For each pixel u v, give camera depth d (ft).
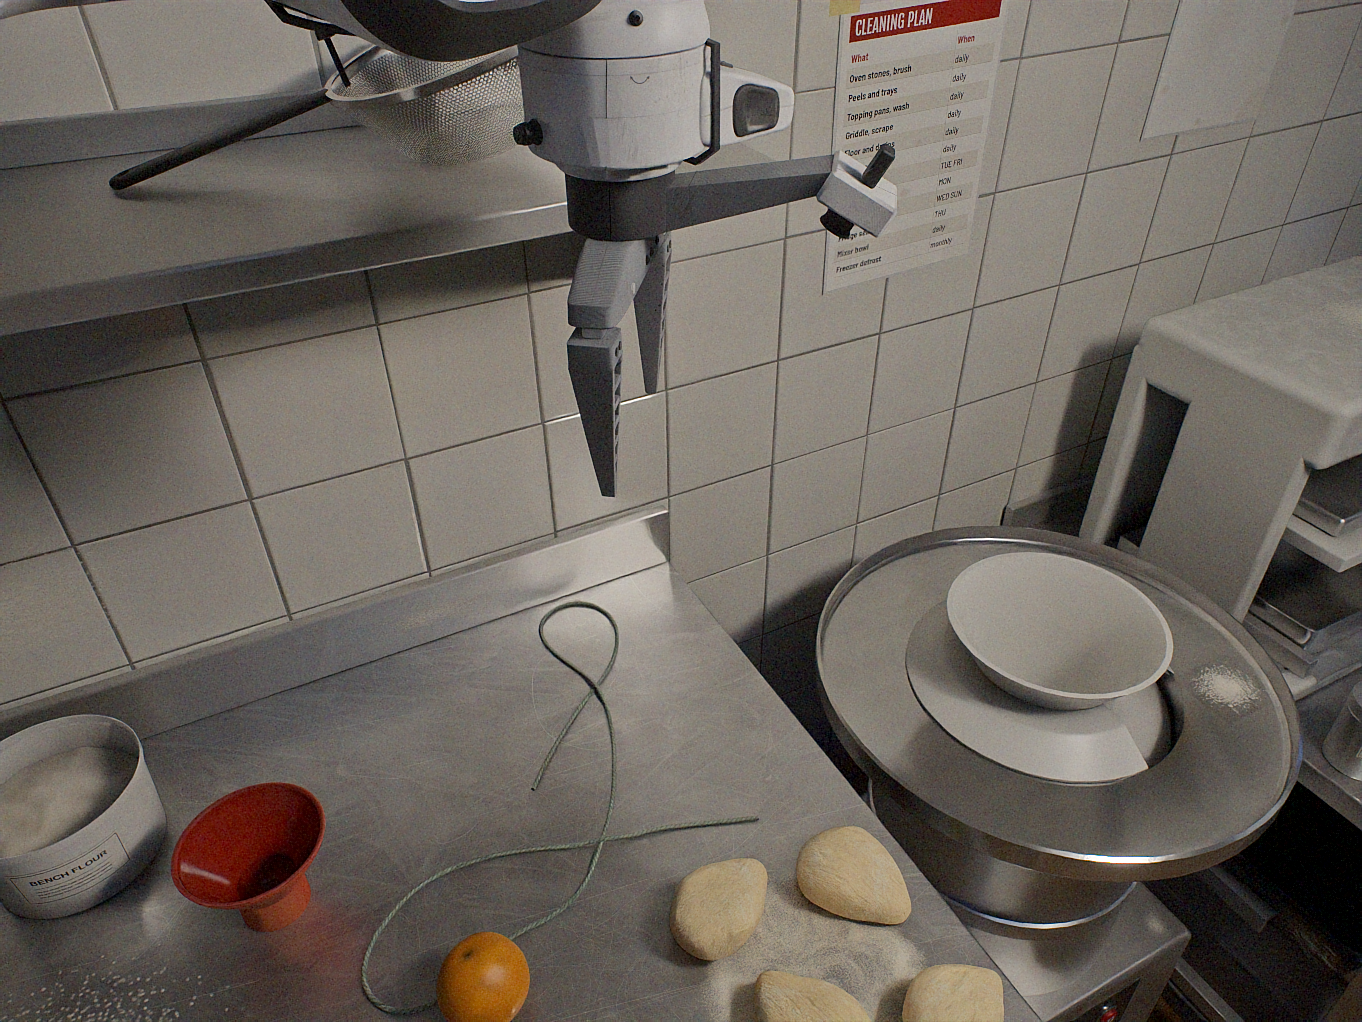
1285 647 4.167
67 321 1.820
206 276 1.888
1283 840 5.440
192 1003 2.585
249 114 2.501
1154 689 3.750
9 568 2.862
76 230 2.015
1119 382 4.970
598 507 3.784
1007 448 4.823
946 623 3.766
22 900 2.715
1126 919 4.260
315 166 2.354
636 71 1.367
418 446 3.273
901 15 3.265
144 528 2.991
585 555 3.794
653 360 1.986
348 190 2.213
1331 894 5.255
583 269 1.516
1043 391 4.716
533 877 2.863
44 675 3.087
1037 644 3.895
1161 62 3.939
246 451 3.005
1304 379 3.736
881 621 3.918
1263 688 3.616
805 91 3.262
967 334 4.261
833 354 3.941
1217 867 4.757
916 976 2.497
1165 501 4.373
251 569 3.225
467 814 3.041
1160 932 4.213
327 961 2.669
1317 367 3.810
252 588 3.264
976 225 3.937
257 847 2.781
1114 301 4.605
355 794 3.108
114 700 3.171
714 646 3.625
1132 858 2.962
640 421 3.659
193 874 2.610
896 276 3.879
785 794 3.089
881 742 3.421
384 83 2.432
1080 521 5.197
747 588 4.458
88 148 2.384
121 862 2.805
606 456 1.652
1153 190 4.322
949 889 3.747
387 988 2.607
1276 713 3.517
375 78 2.629
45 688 3.112
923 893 2.812
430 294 3.015
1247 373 3.860
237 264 1.902
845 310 3.847
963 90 3.545
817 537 4.511
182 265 1.867
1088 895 3.607
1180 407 4.527
